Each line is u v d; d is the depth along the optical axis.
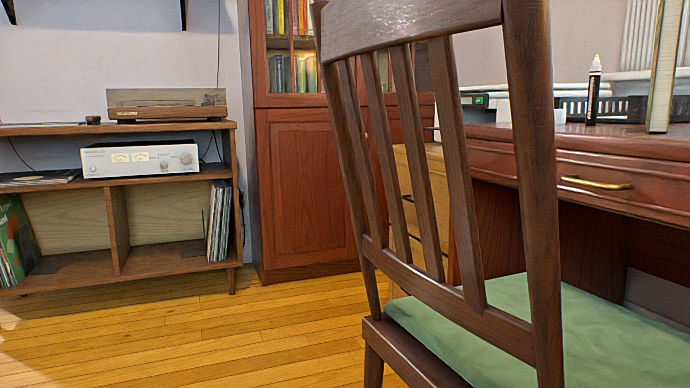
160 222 2.155
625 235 1.314
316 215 2.033
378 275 2.145
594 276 1.302
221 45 2.129
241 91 2.197
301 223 2.016
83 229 2.049
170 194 2.146
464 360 0.630
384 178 0.594
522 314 0.760
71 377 1.373
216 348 1.524
